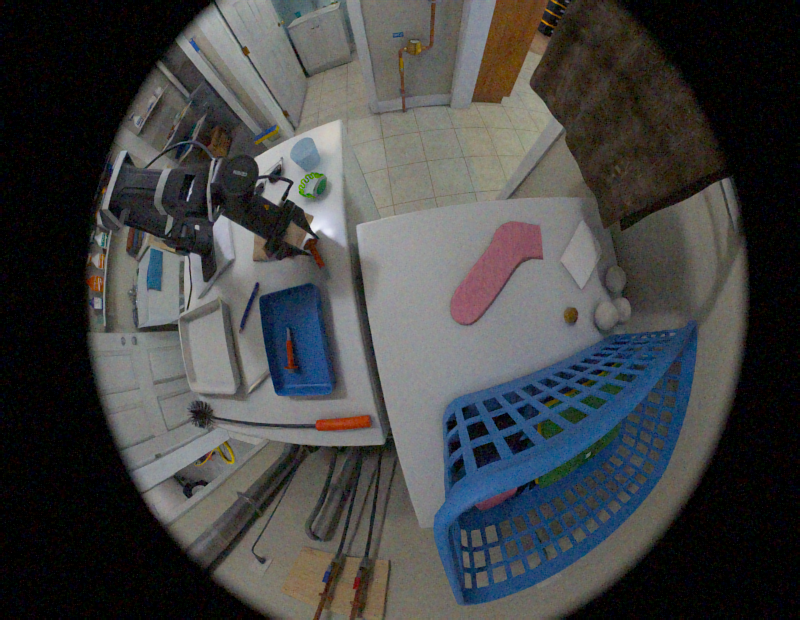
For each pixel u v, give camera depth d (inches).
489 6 18.59
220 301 14.02
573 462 11.76
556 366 14.01
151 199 3.60
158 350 27.49
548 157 24.93
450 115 58.23
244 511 13.49
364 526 19.59
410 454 14.70
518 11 18.79
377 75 43.42
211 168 6.16
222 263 15.23
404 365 15.24
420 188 56.18
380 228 15.93
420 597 6.90
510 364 15.19
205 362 15.00
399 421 14.92
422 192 56.09
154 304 22.23
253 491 18.70
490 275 15.37
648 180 4.81
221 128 49.23
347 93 59.55
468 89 49.86
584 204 16.13
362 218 23.14
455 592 3.71
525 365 15.17
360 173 25.28
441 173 56.51
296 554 10.96
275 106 42.62
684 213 5.73
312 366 15.11
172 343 35.09
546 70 8.11
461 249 15.80
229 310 15.53
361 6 19.14
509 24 24.44
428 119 58.07
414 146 57.23
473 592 4.61
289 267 15.77
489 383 15.10
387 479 31.54
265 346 13.99
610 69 3.48
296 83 50.55
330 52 51.64
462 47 33.66
